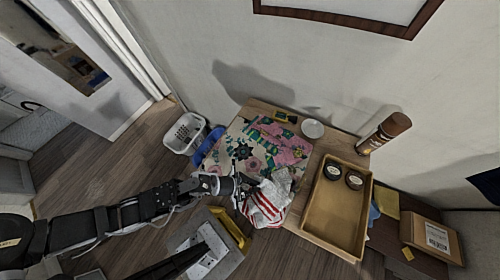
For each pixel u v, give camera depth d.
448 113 0.329
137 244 1.008
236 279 0.864
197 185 0.314
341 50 0.374
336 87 0.478
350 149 0.554
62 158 1.562
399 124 0.344
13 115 2.127
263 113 0.697
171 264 0.373
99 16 1.059
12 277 0.128
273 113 0.662
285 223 0.430
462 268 0.471
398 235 0.604
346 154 0.544
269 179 0.492
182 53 0.772
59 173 1.433
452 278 0.485
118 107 1.585
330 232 0.396
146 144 1.589
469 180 0.425
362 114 0.501
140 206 0.299
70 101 1.150
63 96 1.093
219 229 0.691
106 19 1.113
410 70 0.312
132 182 1.326
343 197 0.450
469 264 0.458
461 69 0.253
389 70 0.341
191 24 0.566
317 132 0.605
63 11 0.906
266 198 0.430
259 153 0.581
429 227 0.550
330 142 0.581
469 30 0.209
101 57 1.251
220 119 1.285
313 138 0.573
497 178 0.361
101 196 1.252
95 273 0.849
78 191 1.291
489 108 0.269
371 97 0.430
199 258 0.519
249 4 0.396
